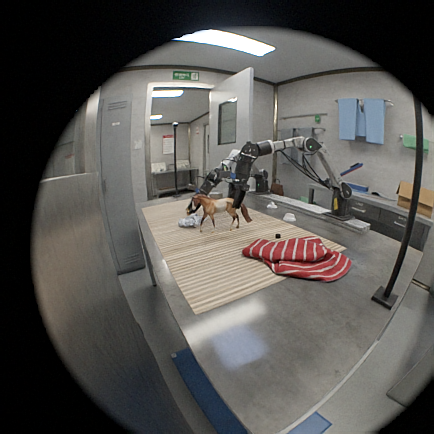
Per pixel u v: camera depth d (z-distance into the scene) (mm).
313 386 227
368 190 1910
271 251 550
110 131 1165
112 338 302
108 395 143
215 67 1720
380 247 663
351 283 462
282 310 385
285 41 1073
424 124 1057
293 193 2881
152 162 5208
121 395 184
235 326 344
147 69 1320
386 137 1496
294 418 181
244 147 654
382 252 624
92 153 435
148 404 286
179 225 825
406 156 1391
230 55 1417
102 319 287
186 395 775
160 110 3392
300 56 1361
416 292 1480
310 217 970
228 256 586
